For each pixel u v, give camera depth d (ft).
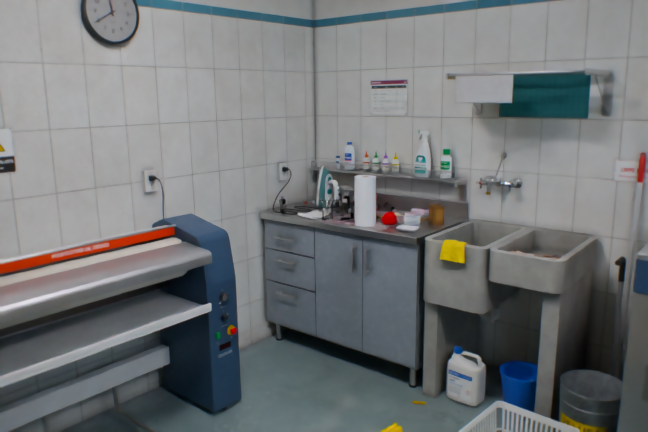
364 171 12.354
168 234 9.409
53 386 8.857
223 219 11.555
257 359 11.921
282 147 12.615
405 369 11.387
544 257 8.499
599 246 9.762
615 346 9.083
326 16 12.636
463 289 9.368
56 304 7.130
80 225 9.215
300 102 12.886
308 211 12.188
